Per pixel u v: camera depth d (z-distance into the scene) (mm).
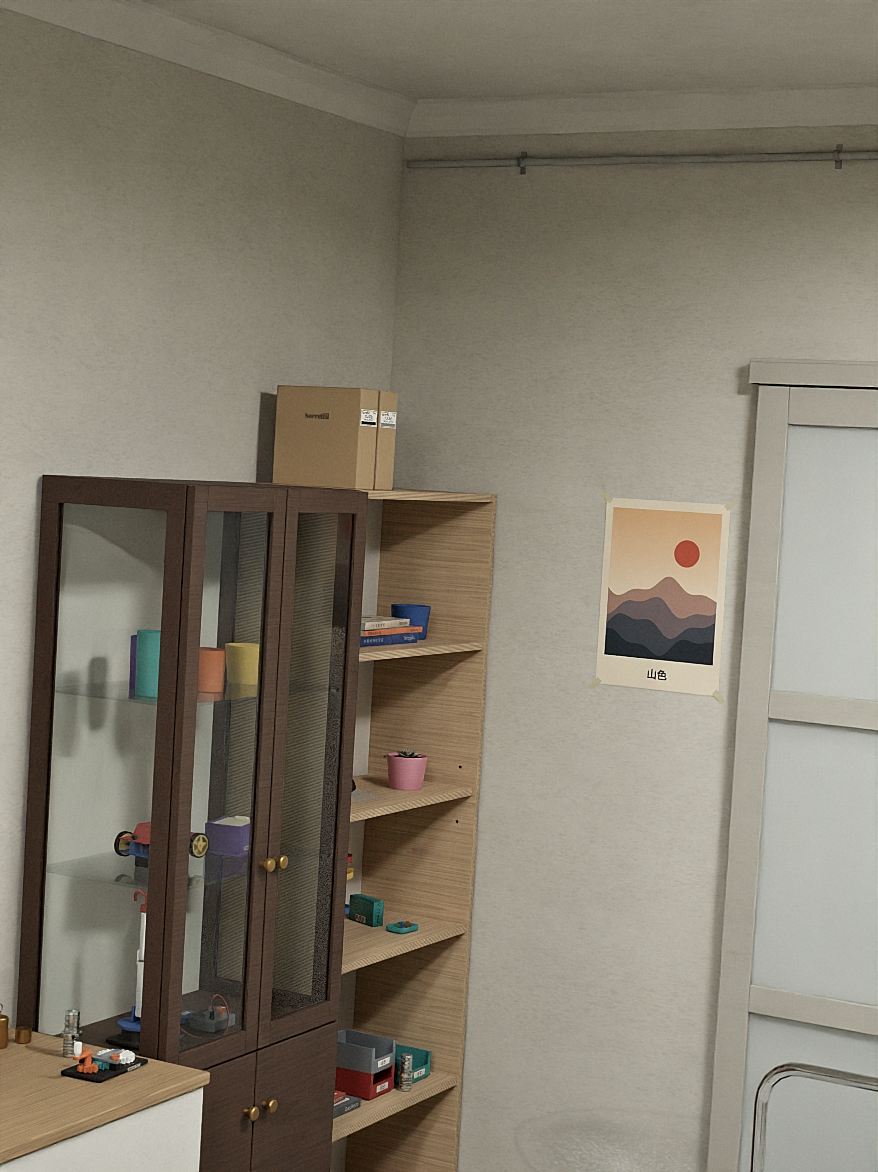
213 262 4431
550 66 4462
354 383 4949
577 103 4781
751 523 4610
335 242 4831
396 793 4810
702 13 3871
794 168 4591
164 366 4313
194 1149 3807
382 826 5089
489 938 4990
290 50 4452
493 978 4987
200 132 4357
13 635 3974
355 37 4275
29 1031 3928
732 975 4652
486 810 4987
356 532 4317
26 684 4017
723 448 4682
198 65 4316
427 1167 5047
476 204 4969
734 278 4662
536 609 4913
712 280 4687
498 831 4973
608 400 4815
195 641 3861
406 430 5072
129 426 4229
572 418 4859
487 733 4982
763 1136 3768
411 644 4757
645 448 4773
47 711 3999
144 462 4280
